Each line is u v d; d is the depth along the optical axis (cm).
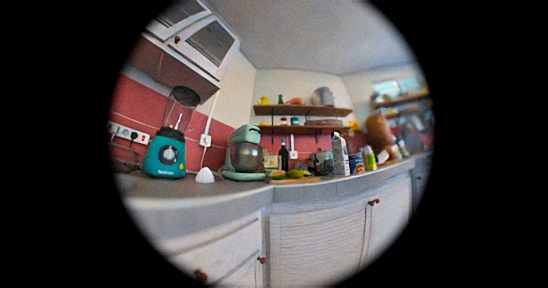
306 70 161.1
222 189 24.4
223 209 16.9
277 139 113.3
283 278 22.4
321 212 36.0
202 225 12.0
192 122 61.2
